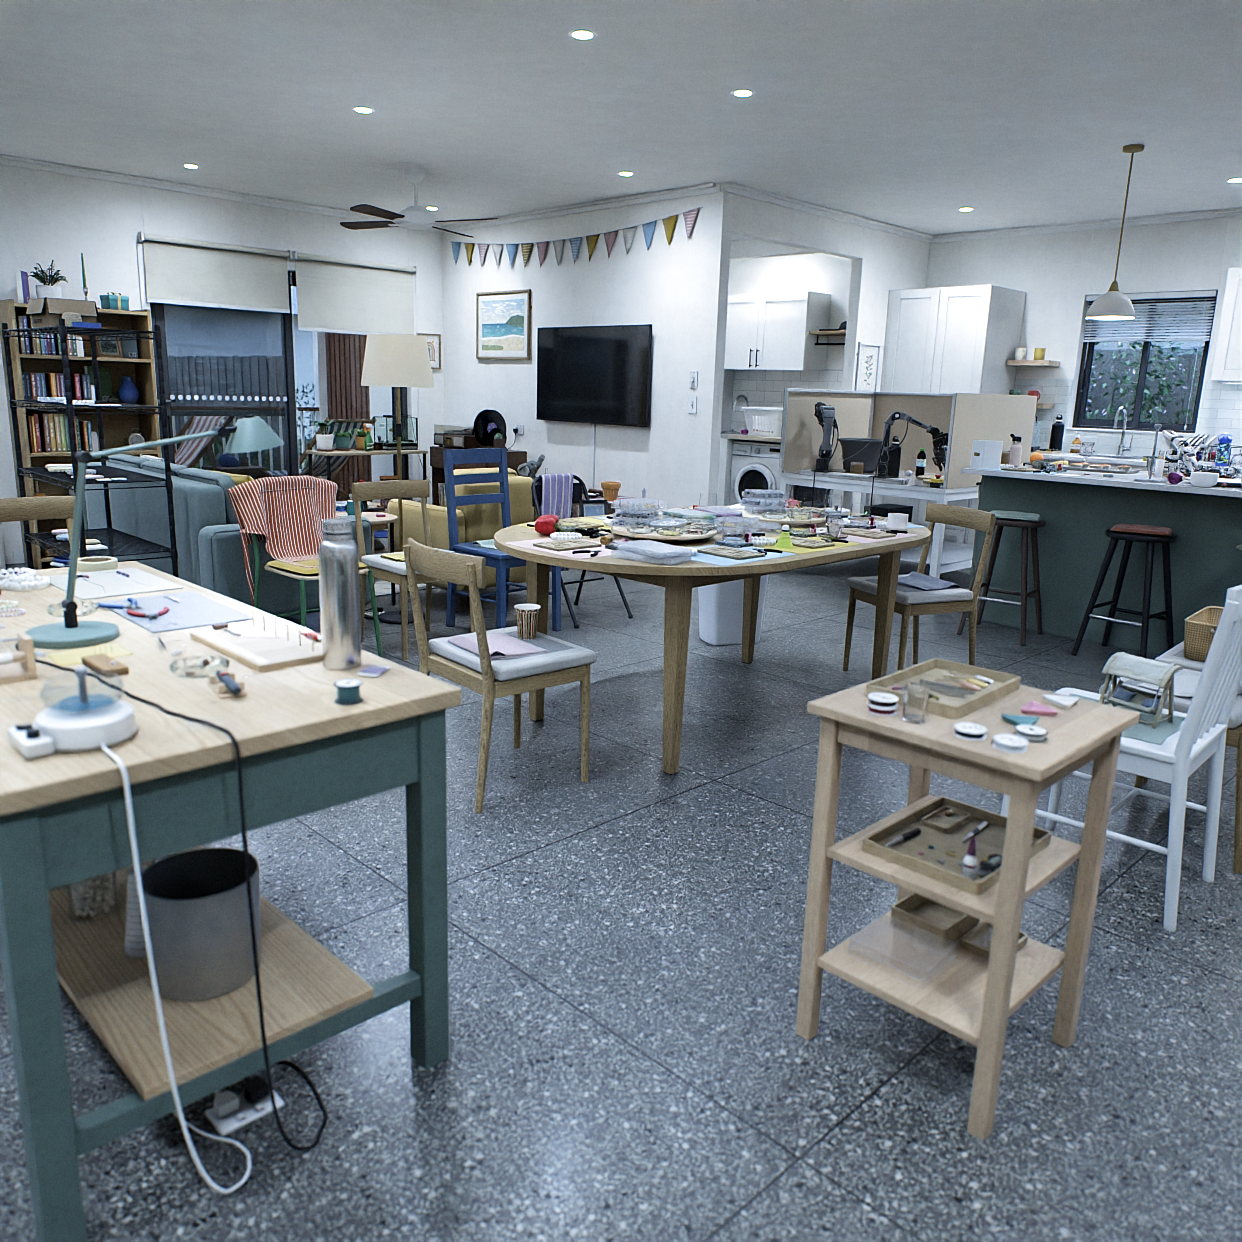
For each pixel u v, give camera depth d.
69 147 5.972
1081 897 1.961
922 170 5.864
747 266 9.335
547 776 3.353
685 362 6.828
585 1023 2.059
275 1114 1.618
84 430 6.608
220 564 4.599
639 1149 1.723
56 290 6.388
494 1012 2.086
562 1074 1.905
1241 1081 1.946
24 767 1.354
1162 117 4.627
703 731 3.844
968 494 6.508
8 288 6.409
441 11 3.588
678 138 5.297
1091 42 3.692
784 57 3.964
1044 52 3.813
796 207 6.916
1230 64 3.881
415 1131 1.748
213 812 1.508
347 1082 1.865
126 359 6.674
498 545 3.478
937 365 7.733
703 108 4.718
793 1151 1.730
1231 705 2.657
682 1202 1.614
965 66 4.003
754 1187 1.649
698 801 3.189
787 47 3.848
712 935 2.407
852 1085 1.900
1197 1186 1.681
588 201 7.183
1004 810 2.737
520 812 3.065
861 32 3.664
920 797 2.188
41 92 4.804
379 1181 1.637
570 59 4.071
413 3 3.521
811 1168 1.693
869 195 6.647
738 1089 1.879
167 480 4.535
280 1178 1.636
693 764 3.502
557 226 7.538
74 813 1.365
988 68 4.018
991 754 1.635
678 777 3.381
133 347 6.852
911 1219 1.595
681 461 6.980
